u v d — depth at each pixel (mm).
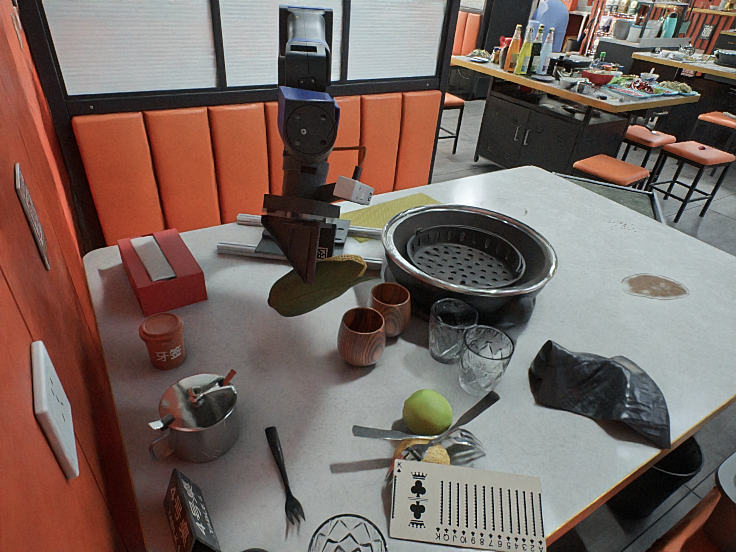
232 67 1464
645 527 1363
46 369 379
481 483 582
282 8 729
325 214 603
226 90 1481
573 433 694
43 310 515
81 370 702
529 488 583
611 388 728
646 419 691
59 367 510
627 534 1342
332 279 600
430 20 1741
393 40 1704
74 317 825
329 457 631
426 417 632
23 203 575
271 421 673
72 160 1346
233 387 629
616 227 1282
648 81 3078
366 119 1760
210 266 985
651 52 4522
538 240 972
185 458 606
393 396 728
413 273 826
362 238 1126
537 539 554
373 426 678
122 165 1387
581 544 1308
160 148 1423
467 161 3815
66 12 1188
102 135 1326
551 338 871
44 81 1218
